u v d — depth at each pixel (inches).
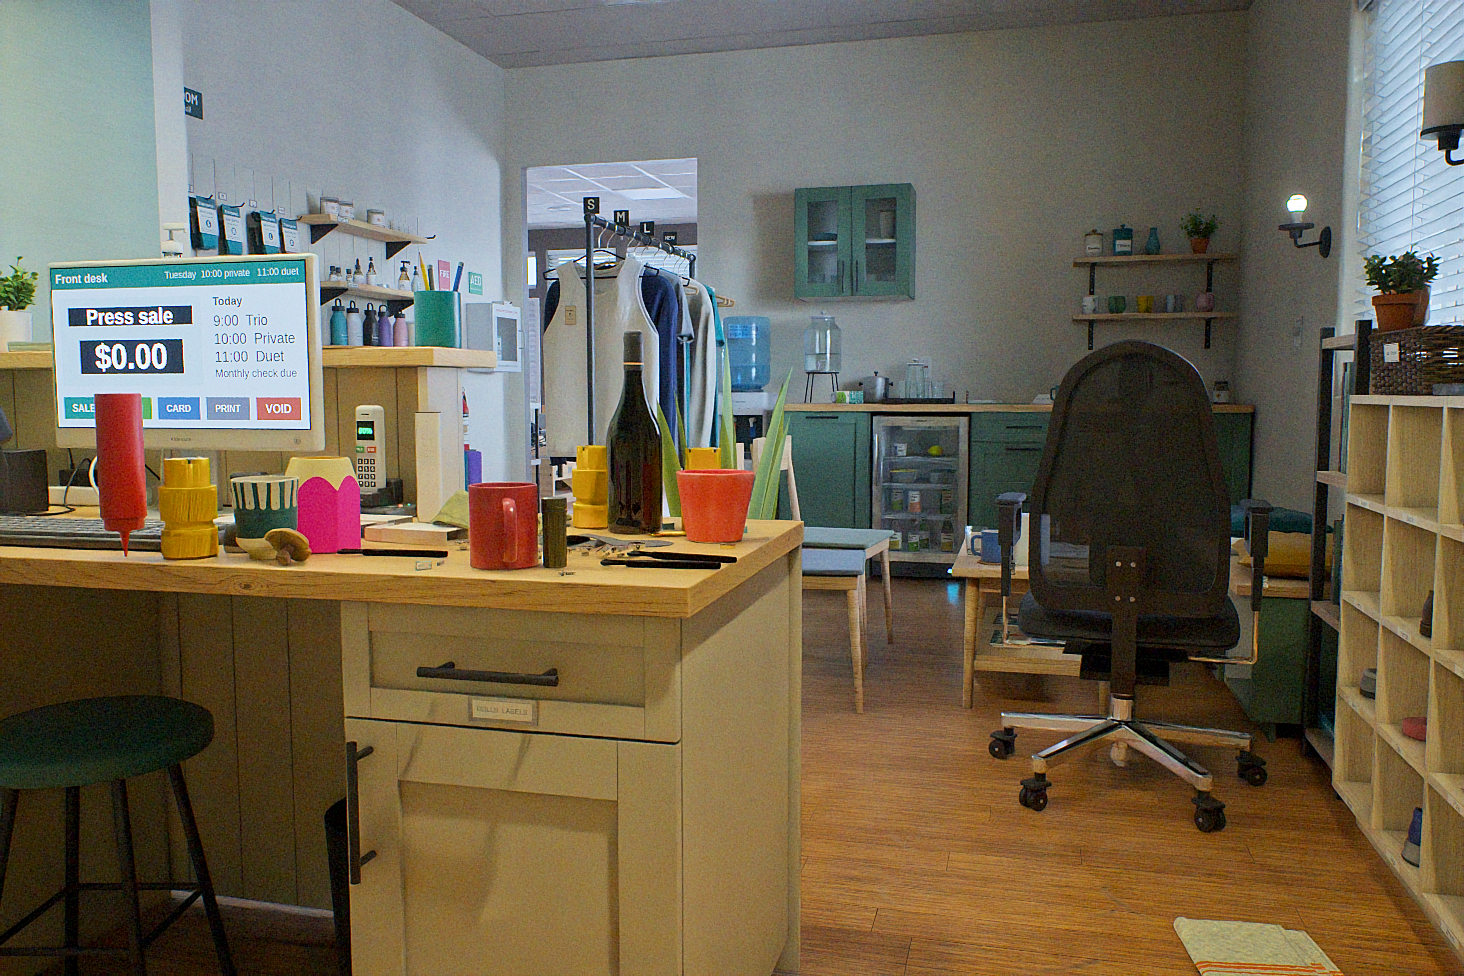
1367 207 152.98
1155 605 98.21
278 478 57.42
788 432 231.56
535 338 533.81
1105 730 107.83
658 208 470.45
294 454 80.11
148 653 83.24
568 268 147.48
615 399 147.13
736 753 59.44
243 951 77.57
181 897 85.86
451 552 57.99
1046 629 103.90
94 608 78.33
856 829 99.02
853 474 229.20
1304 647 121.30
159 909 83.87
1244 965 74.30
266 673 82.25
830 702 139.38
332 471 57.64
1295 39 183.56
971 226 242.23
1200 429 93.58
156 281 71.22
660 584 48.33
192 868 85.41
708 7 224.10
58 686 75.54
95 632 78.45
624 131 259.94
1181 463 94.65
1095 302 230.24
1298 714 122.01
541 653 50.93
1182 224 227.36
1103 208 235.22
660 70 256.61
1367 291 151.65
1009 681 149.35
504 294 269.12
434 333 76.18
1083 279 237.38
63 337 73.37
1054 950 77.58
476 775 51.93
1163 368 92.80
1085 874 89.76
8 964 72.25
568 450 149.29
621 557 56.18
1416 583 86.86
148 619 83.17
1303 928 80.71
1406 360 87.15
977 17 230.22
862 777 112.33
